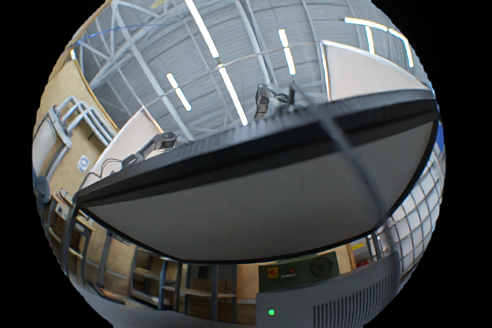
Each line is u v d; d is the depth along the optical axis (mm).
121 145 908
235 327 553
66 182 1080
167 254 988
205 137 253
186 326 470
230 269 1558
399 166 290
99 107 1770
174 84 4545
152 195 309
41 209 414
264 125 218
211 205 390
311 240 677
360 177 77
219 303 1348
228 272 1538
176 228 532
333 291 228
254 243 648
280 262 1061
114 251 1495
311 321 191
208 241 633
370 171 301
